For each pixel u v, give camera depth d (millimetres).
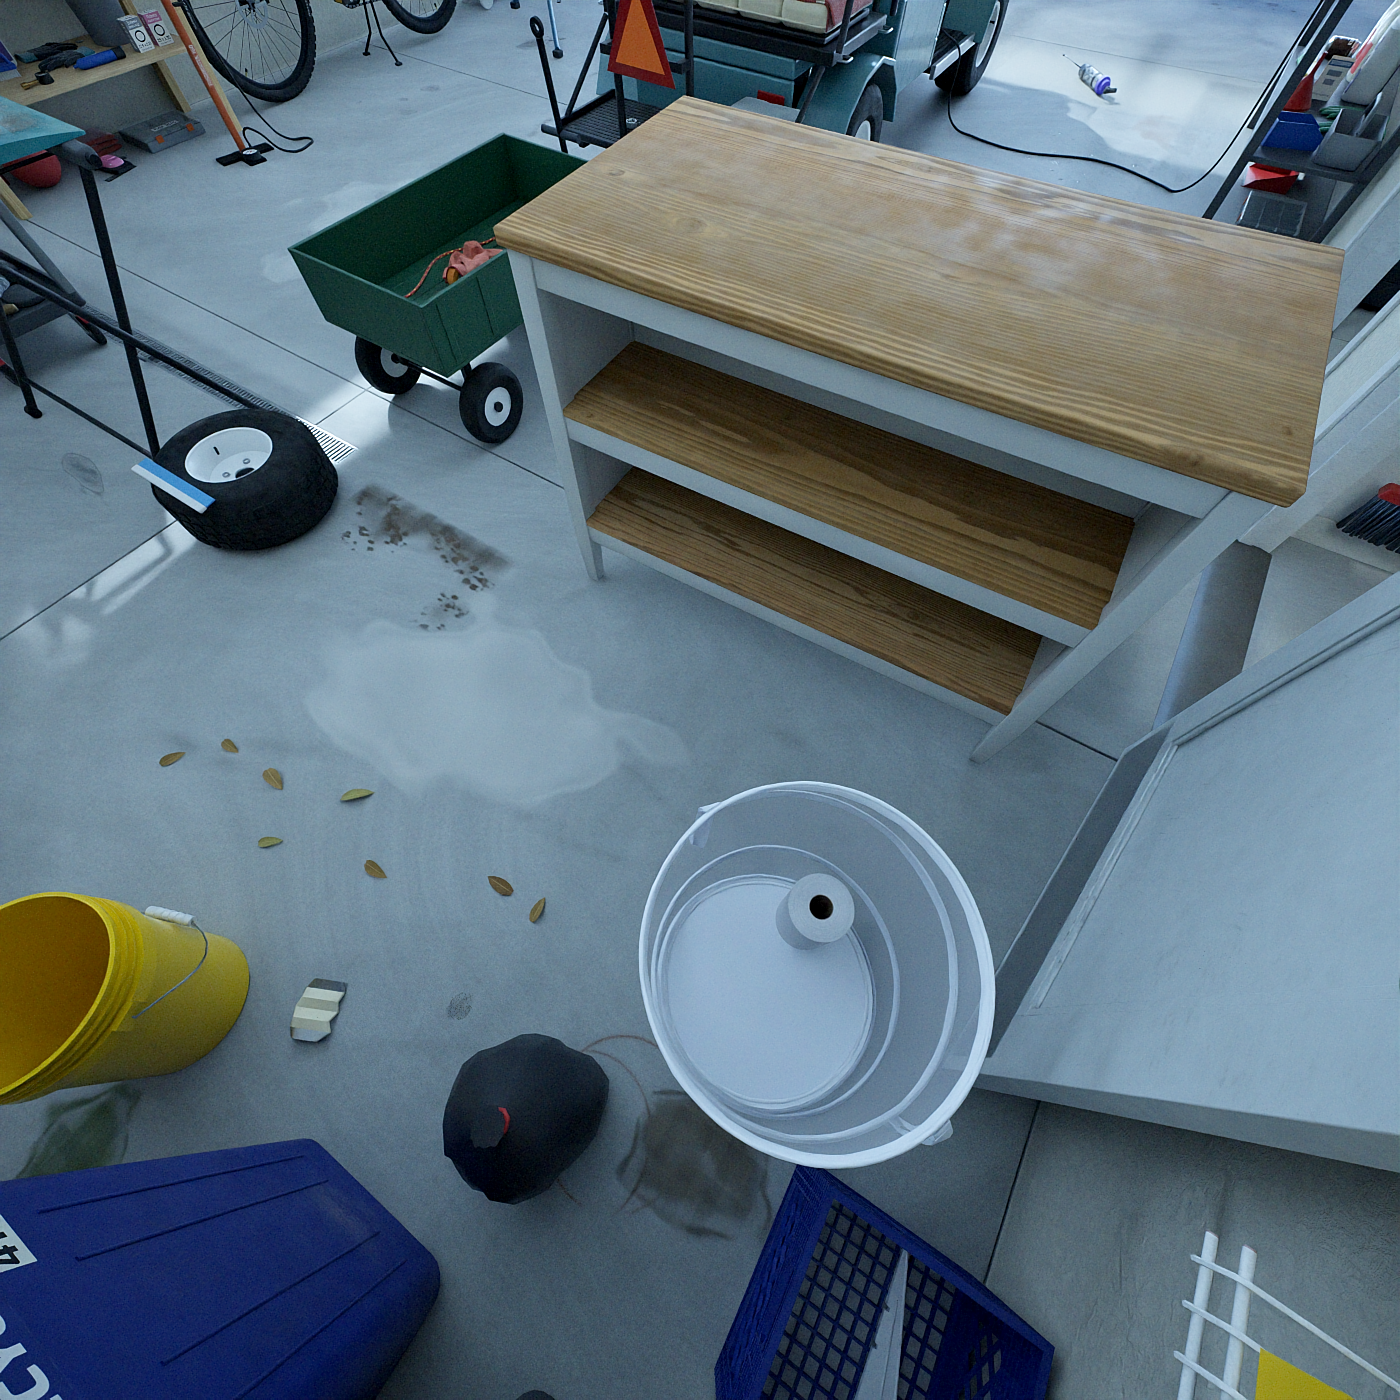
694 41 2418
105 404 2189
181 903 1370
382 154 3139
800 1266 867
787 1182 1135
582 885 1390
